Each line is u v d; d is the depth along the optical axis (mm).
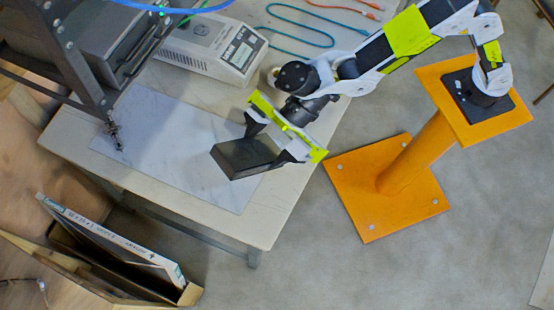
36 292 729
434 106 1889
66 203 1300
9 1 377
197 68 1004
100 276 1550
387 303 1557
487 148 1822
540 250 1647
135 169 929
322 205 1698
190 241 1623
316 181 1734
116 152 940
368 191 1714
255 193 921
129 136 955
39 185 1097
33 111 939
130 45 595
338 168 1739
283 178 936
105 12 571
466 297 1568
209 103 996
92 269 1558
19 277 737
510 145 1834
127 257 1171
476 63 903
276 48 1055
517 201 1732
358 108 1866
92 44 550
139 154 940
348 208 1684
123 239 1004
